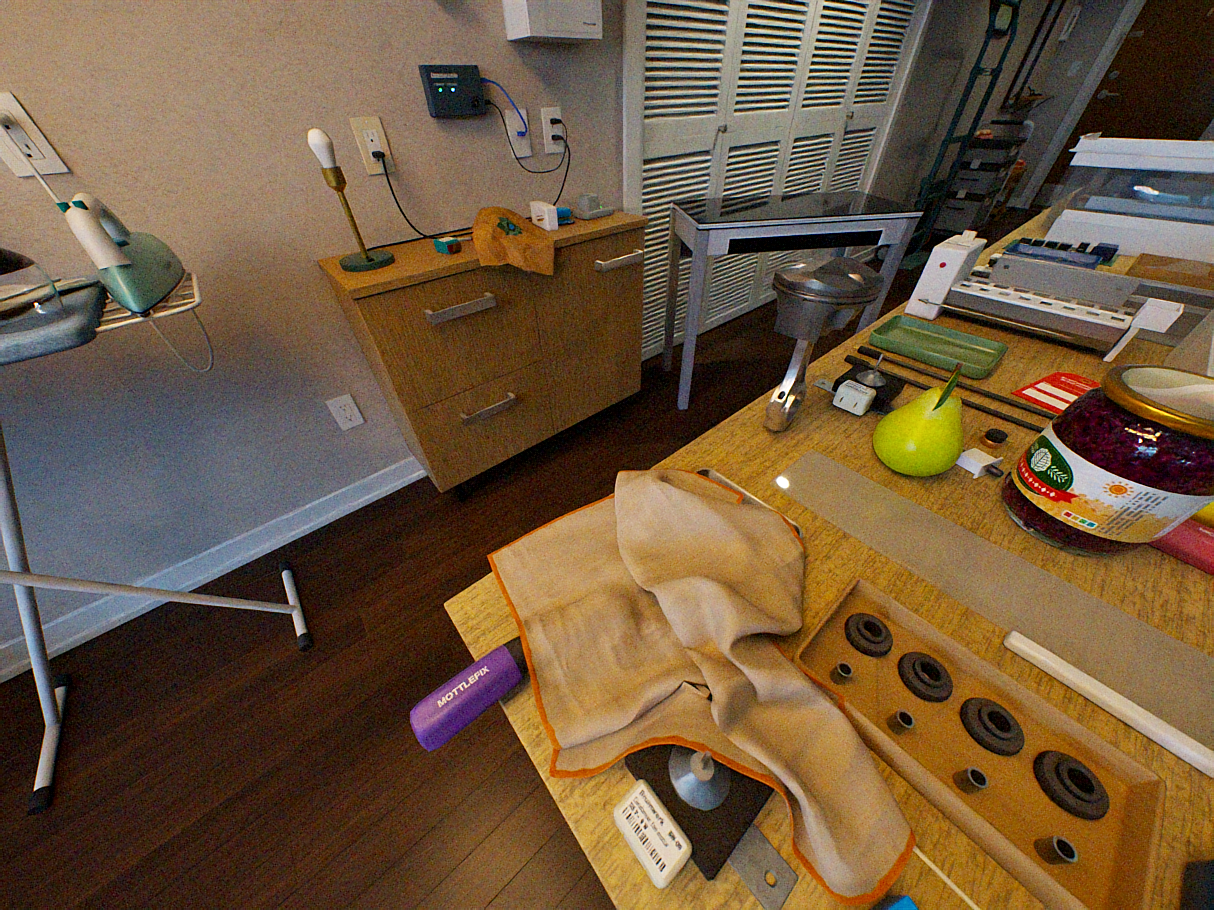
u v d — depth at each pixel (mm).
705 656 251
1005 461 413
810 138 2198
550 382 1377
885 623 289
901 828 202
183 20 750
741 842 208
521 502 1454
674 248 1713
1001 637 282
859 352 587
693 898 195
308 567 1274
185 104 799
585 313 1328
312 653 1072
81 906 735
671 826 189
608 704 246
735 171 1937
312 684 1014
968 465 402
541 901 727
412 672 1029
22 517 933
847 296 328
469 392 1191
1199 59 3466
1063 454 306
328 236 1045
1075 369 541
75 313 591
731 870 201
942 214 3392
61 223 773
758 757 206
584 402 1537
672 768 207
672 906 193
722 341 2347
